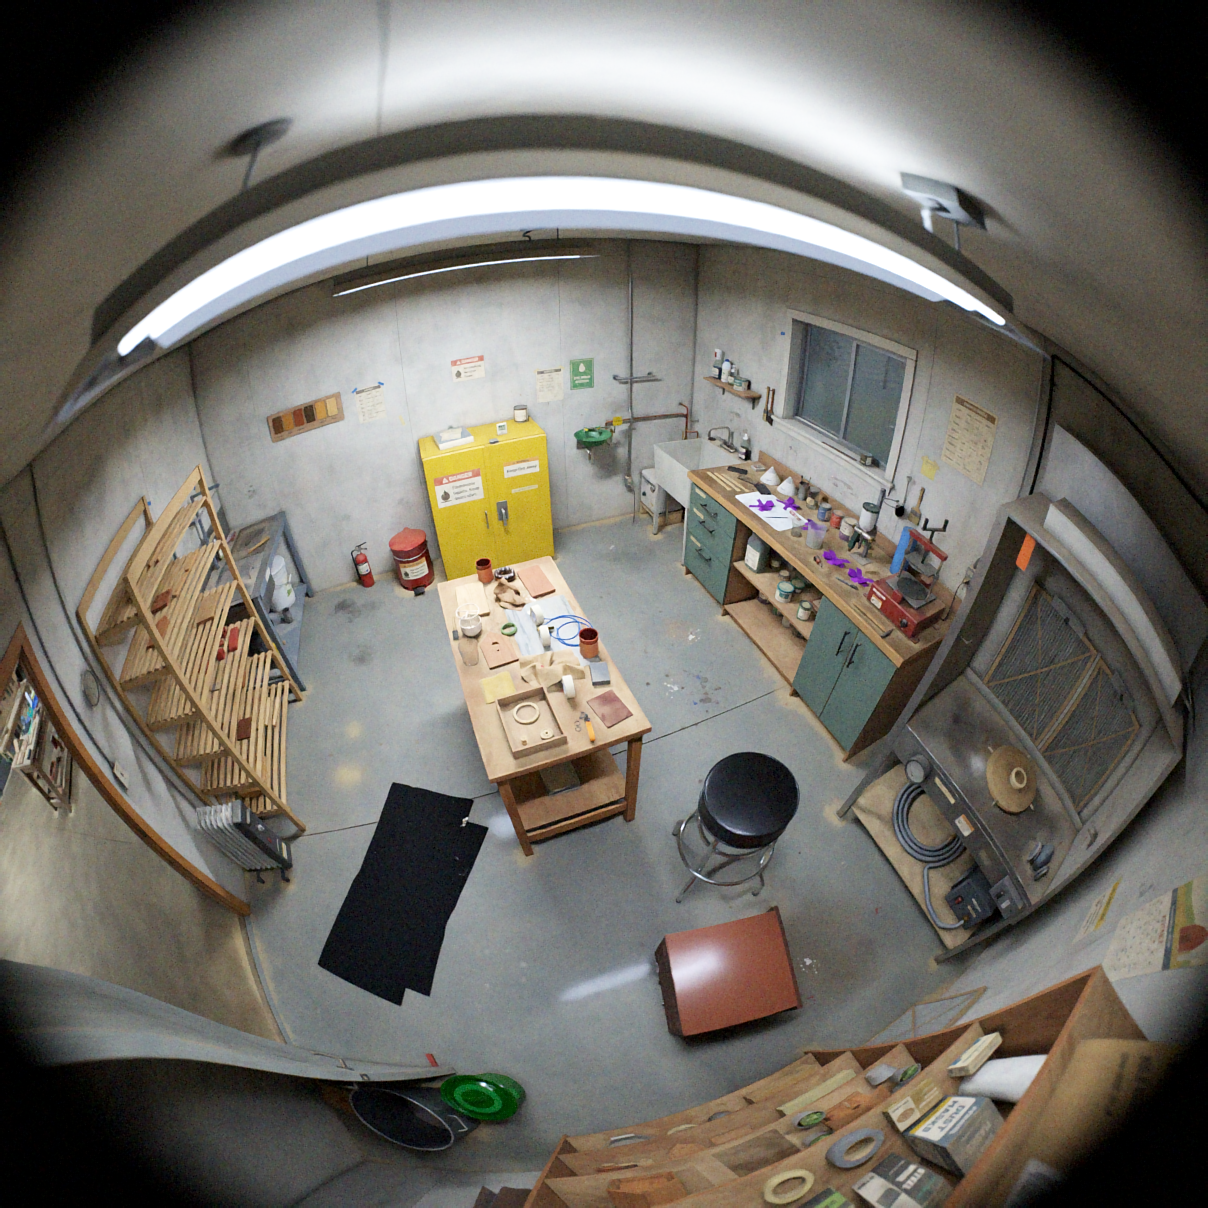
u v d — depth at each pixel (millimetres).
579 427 3950
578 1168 441
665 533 4424
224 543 2059
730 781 1674
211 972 1073
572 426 3920
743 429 3633
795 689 2856
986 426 1667
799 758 2594
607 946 1813
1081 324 359
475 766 2594
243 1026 820
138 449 1511
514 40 84
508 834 2277
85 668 883
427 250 2378
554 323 3308
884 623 2139
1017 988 460
